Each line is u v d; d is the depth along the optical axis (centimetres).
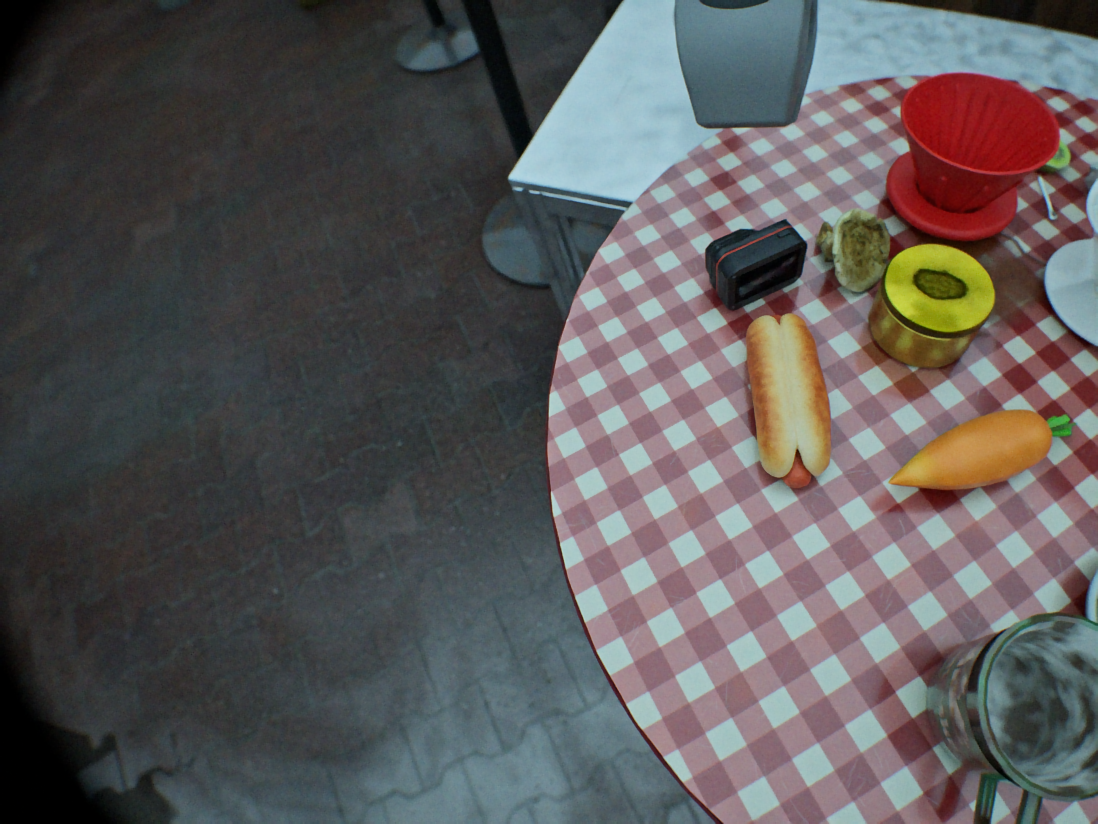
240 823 120.2
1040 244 46.0
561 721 125.6
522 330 178.0
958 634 33.5
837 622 34.8
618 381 44.8
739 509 39.0
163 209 233.9
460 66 251.4
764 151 54.8
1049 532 35.5
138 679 139.2
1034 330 42.4
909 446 39.5
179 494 165.3
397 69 257.6
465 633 137.3
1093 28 181.8
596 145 73.9
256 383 181.4
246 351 188.4
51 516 167.2
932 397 41.0
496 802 118.9
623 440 42.4
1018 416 35.7
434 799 120.2
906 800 29.7
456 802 119.5
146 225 230.6
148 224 230.7
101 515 165.0
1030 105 42.3
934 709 30.1
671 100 76.4
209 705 134.5
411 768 123.8
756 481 39.7
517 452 158.5
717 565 37.4
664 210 52.8
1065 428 37.6
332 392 175.8
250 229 218.1
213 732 131.2
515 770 121.7
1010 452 34.5
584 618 36.9
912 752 30.9
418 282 192.7
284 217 218.3
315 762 126.1
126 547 158.7
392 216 209.9
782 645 34.6
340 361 181.0
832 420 41.2
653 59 81.3
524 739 124.6
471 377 172.1
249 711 133.1
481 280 189.7
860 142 53.9
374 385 175.0
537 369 170.5
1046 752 28.1
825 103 57.1
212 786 124.7
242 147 246.3
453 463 159.3
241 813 121.3
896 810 29.6
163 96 283.6
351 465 162.9
